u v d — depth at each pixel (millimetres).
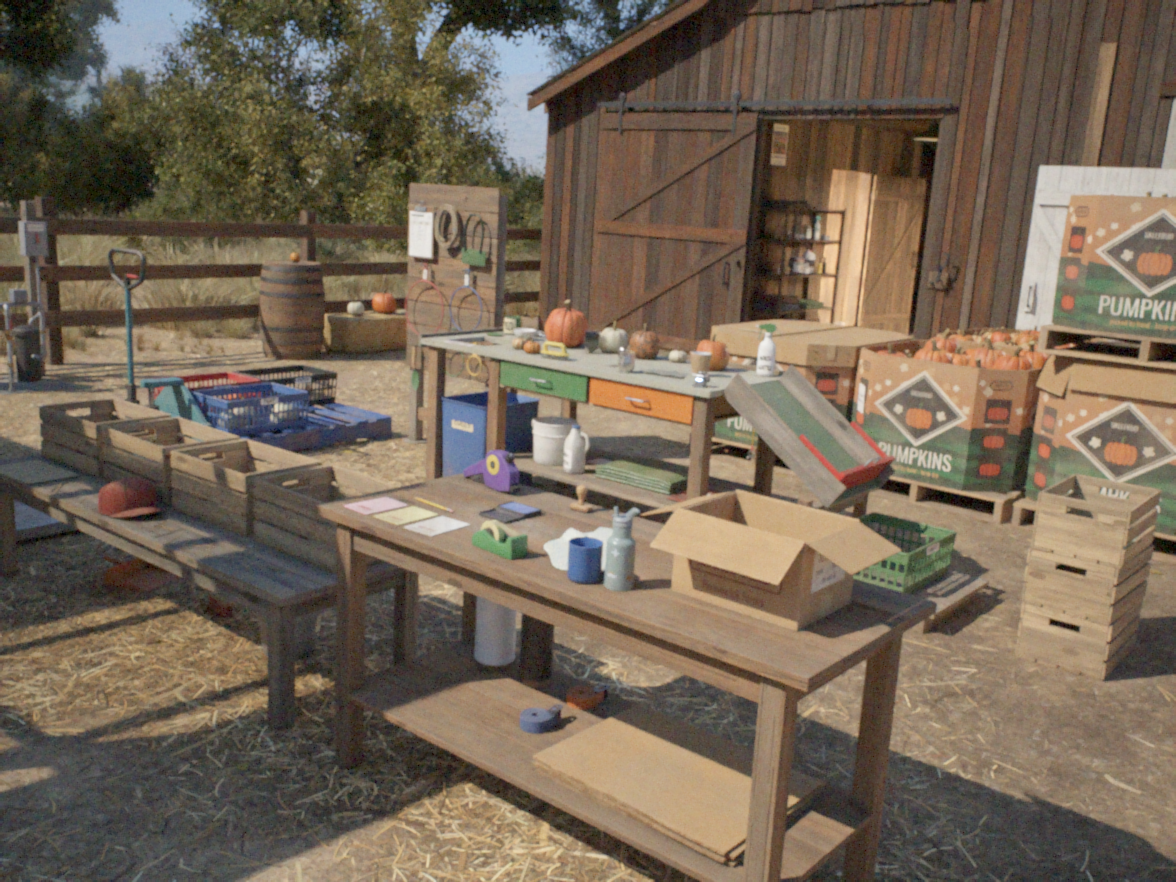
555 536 2953
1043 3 9118
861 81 10181
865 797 2720
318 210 21707
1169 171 8627
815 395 5276
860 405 6749
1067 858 3019
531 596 2673
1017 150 9389
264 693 3694
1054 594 4237
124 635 4093
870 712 2680
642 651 2472
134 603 4395
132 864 2765
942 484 6381
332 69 24873
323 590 3396
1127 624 4368
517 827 3002
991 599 4986
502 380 5796
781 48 10647
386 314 11299
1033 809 3253
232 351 10654
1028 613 4306
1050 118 9195
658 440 7831
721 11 10981
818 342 6902
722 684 2343
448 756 3351
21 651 3920
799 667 2208
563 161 12527
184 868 2758
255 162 22403
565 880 2786
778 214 12402
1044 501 4212
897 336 7455
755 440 7139
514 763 2854
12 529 4592
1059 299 5997
